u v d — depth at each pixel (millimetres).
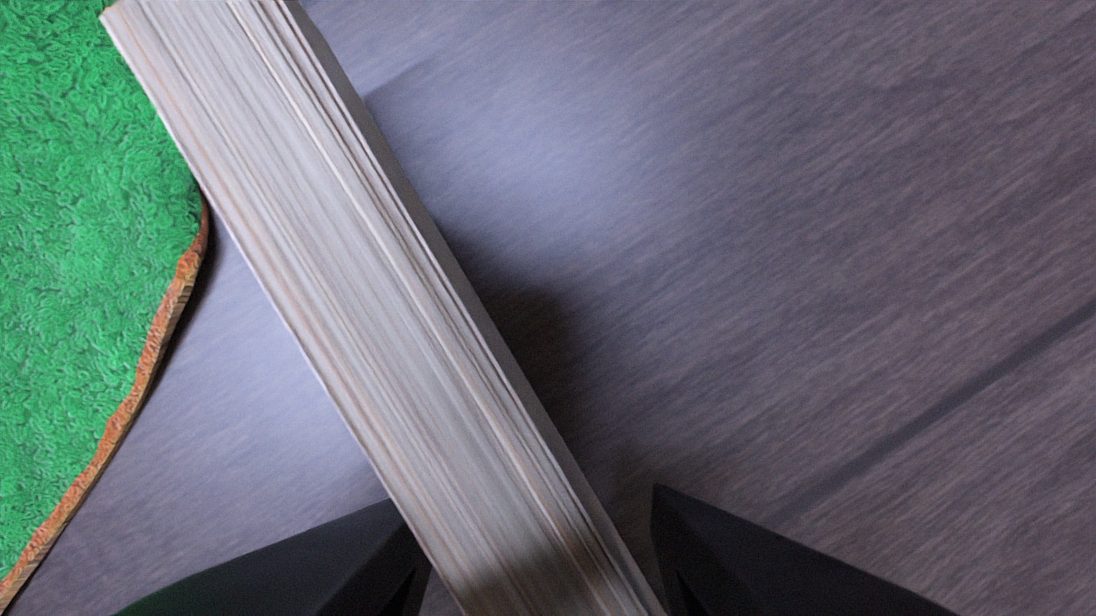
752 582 93
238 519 220
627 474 223
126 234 202
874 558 227
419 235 111
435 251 120
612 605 116
